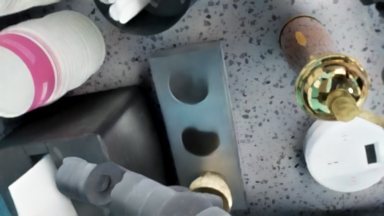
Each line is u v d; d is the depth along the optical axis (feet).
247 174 1.614
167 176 1.612
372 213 1.533
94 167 0.458
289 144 1.521
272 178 1.603
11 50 1.003
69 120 1.249
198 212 0.370
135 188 0.410
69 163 0.474
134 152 1.296
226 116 1.368
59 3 1.420
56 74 1.127
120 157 1.180
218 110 1.363
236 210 1.706
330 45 0.949
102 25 1.431
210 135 1.550
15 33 1.082
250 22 1.339
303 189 1.602
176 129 1.424
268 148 1.544
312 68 0.776
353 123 1.322
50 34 1.152
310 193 1.605
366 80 0.770
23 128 1.287
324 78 0.735
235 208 1.540
